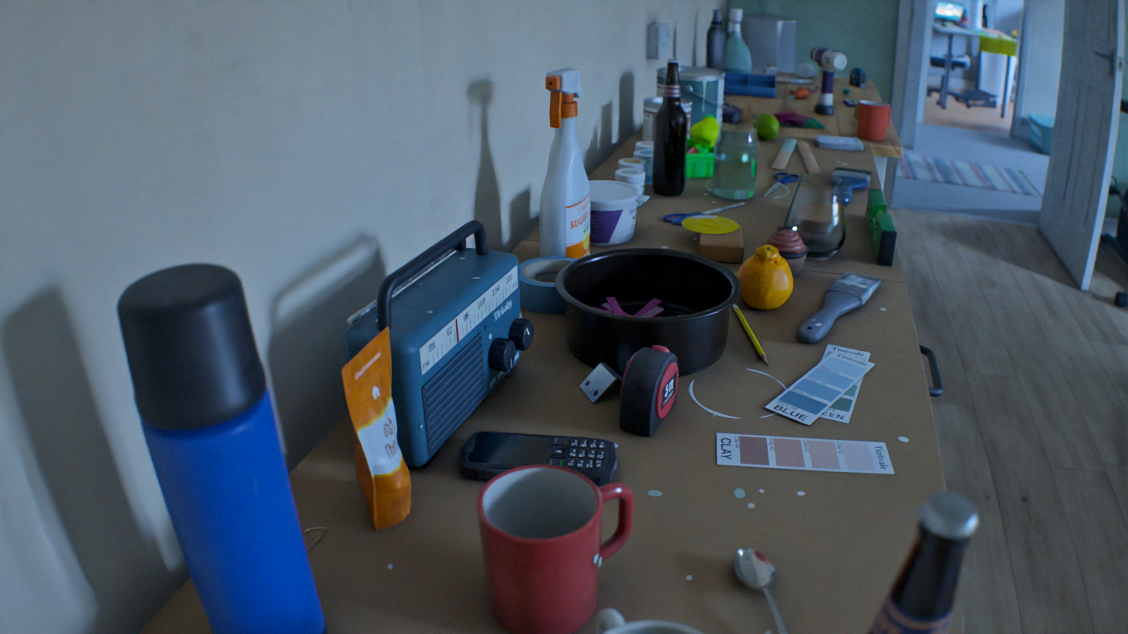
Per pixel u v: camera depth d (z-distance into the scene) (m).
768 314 0.967
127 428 0.506
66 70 0.408
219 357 0.375
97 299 0.468
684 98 1.654
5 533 0.391
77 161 0.433
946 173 4.560
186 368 0.366
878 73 3.630
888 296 1.018
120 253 0.484
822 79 2.166
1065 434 2.016
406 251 0.897
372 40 0.759
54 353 0.434
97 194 0.455
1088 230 2.900
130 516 0.512
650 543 0.598
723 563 0.576
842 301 0.964
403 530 0.610
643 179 1.341
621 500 0.543
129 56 0.460
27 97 0.381
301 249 0.697
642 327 0.797
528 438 0.700
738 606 0.535
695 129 1.513
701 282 0.937
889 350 0.880
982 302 2.844
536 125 1.271
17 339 0.402
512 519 0.544
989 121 6.320
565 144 1.025
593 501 0.514
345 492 0.651
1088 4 2.806
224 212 0.586
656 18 2.101
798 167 1.609
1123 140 3.337
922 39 4.795
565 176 1.024
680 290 0.961
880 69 3.619
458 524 0.618
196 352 0.366
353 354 0.641
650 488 0.661
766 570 0.559
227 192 0.586
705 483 0.666
